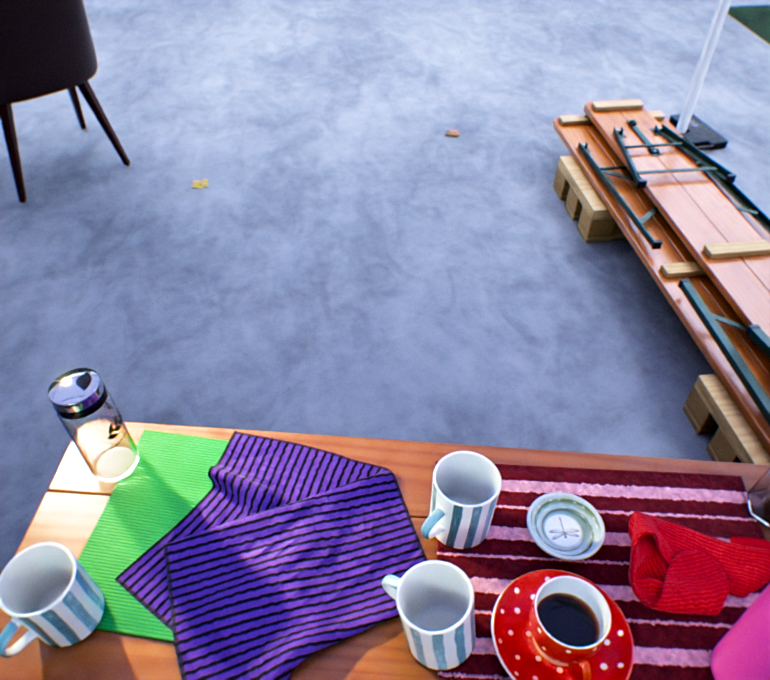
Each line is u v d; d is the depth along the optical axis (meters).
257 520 0.877
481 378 2.141
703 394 1.949
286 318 2.323
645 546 0.844
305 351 2.213
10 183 2.892
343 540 0.875
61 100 3.443
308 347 2.226
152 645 0.781
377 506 0.911
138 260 2.534
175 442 0.981
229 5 4.453
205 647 0.776
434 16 4.355
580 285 2.472
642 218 2.413
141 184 2.903
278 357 2.191
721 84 3.702
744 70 3.838
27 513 1.777
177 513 0.899
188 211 2.766
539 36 4.145
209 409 2.034
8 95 2.540
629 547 0.873
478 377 2.144
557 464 0.968
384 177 2.973
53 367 2.145
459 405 2.061
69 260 2.528
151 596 0.818
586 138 2.892
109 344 2.221
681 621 0.806
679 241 2.378
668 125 2.986
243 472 0.943
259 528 0.875
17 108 3.375
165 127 3.261
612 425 2.016
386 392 2.093
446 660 0.741
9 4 2.333
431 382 2.125
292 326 2.295
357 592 0.828
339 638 0.778
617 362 2.200
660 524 0.887
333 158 3.081
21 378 2.110
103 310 2.337
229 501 0.911
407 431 1.988
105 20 4.233
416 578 0.758
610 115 2.898
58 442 1.940
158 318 2.313
